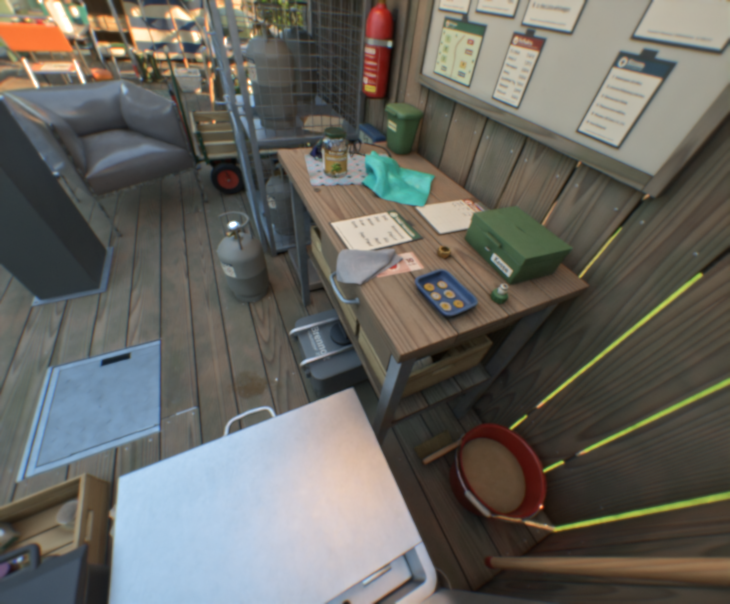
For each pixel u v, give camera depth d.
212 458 0.685
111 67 5.034
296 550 0.588
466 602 0.420
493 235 0.735
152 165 1.994
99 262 1.793
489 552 1.054
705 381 0.621
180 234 2.125
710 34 0.489
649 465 0.763
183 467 0.667
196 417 1.279
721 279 0.563
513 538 1.087
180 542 0.581
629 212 0.667
